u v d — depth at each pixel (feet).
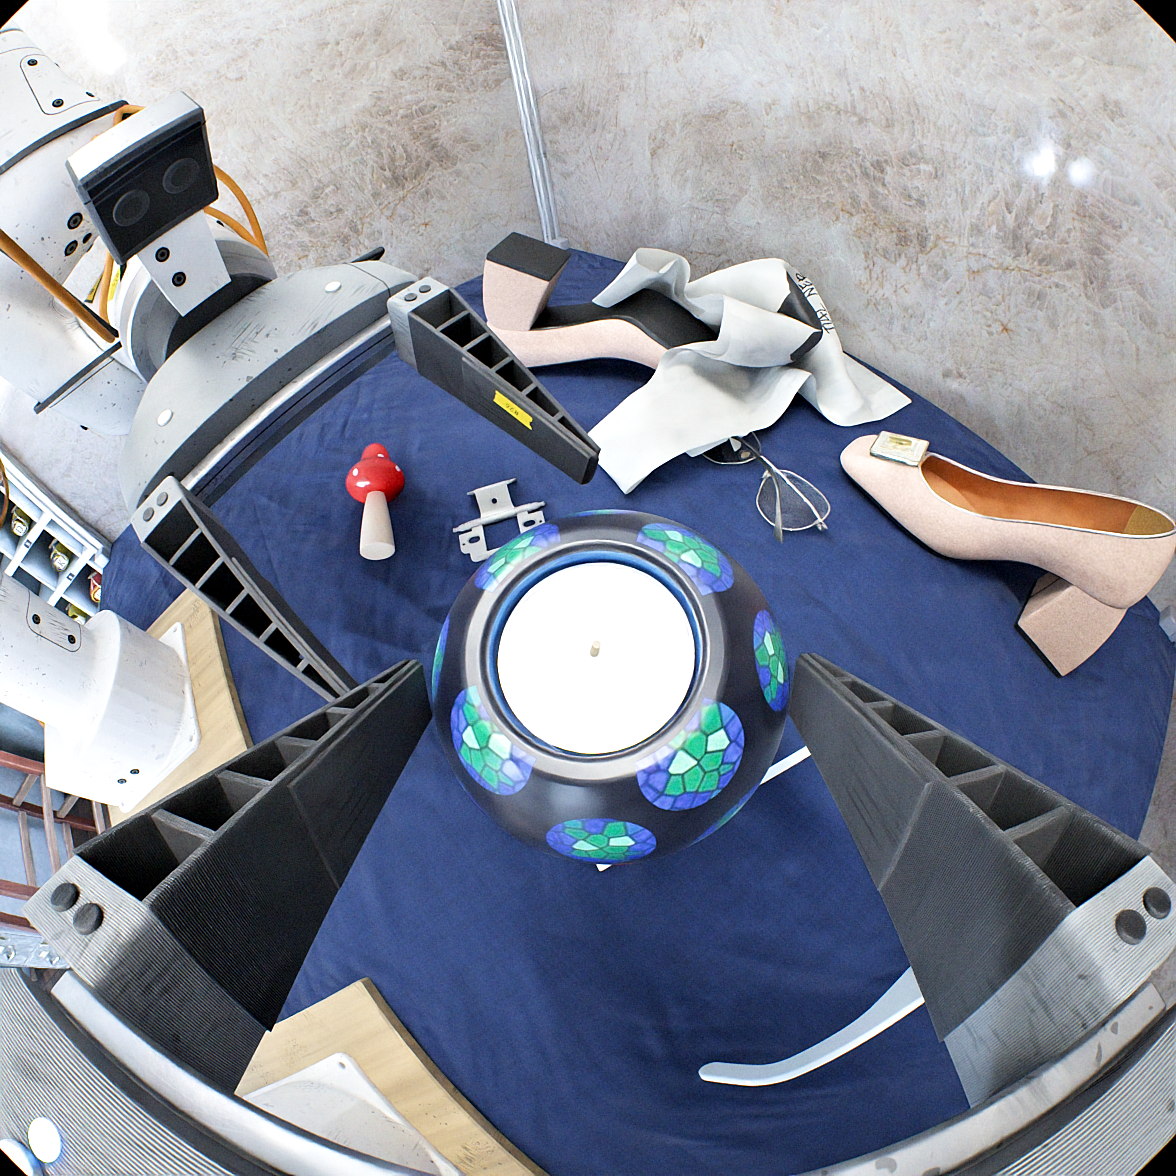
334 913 0.647
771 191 1.013
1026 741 0.615
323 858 0.184
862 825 0.200
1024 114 0.278
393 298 0.413
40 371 0.282
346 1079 0.424
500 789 0.265
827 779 0.251
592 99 1.114
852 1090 0.366
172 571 0.296
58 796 2.735
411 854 0.703
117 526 1.354
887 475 0.854
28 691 0.449
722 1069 0.426
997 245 0.605
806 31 0.476
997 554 0.707
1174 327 0.287
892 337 1.074
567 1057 0.493
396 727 0.285
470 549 1.009
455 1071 0.481
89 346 0.339
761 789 0.692
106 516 1.286
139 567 1.230
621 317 1.044
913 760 0.168
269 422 0.396
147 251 0.247
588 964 0.582
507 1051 0.504
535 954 0.598
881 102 0.536
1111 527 0.514
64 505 1.081
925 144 0.550
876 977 0.481
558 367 1.339
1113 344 0.478
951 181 0.578
